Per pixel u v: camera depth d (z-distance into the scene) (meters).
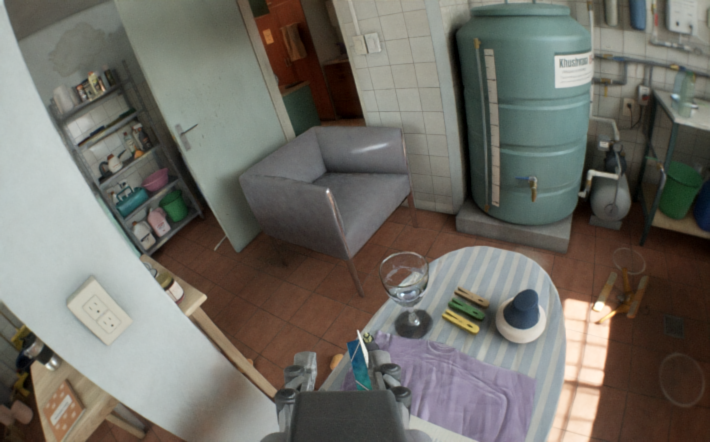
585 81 1.162
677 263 1.257
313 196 1.426
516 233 1.747
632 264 1.390
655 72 1.181
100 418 0.746
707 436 0.583
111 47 2.132
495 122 1.446
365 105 1.978
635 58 1.221
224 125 2.114
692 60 0.958
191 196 2.899
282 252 2.315
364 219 1.646
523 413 0.380
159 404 0.594
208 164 2.077
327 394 0.093
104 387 0.484
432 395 0.449
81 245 0.433
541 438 0.342
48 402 0.717
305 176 1.919
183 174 3.124
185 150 1.907
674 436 0.680
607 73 1.401
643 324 1.117
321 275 2.026
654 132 1.399
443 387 0.454
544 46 1.065
